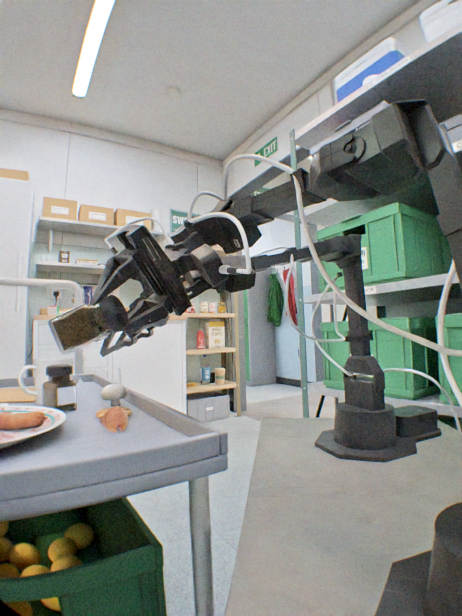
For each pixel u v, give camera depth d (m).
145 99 2.477
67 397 0.600
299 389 4.260
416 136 0.274
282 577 0.304
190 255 0.463
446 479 0.491
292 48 2.026
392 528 0.375
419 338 0.303
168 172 3.140
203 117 2.750
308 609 0.257
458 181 0.259
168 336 2.402
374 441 0.631
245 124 2.871
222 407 2.914
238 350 3.034
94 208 2.517
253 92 2.458
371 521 0.396
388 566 0.306
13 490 0.260
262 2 1.678
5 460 0.346
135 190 2.947
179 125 2.847
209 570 0.372
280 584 0.293
